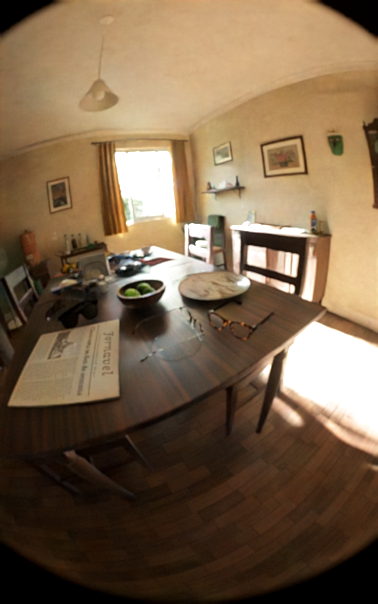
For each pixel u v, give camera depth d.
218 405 1.030
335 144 1.055
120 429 0.243
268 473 0.580
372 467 0.334
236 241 2.309
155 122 2.346
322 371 1.082
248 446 0.748
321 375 1.054
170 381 0.337
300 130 1.336
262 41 0.547
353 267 1.397
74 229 2.598
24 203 2.058
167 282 0.826
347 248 1.408
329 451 0.566
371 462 0.365
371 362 0.975
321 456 0.561
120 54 0.708
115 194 2.641
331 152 1.180
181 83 1.350
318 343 1.351
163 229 3.318
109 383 0.327
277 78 1.087
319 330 1.498
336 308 1.650
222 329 0.474
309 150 1.372
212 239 1.311
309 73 0.797
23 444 0.176
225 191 2.694
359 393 0.802
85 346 0.440
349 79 0.519
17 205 2.003
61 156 2.111
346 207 1.287
